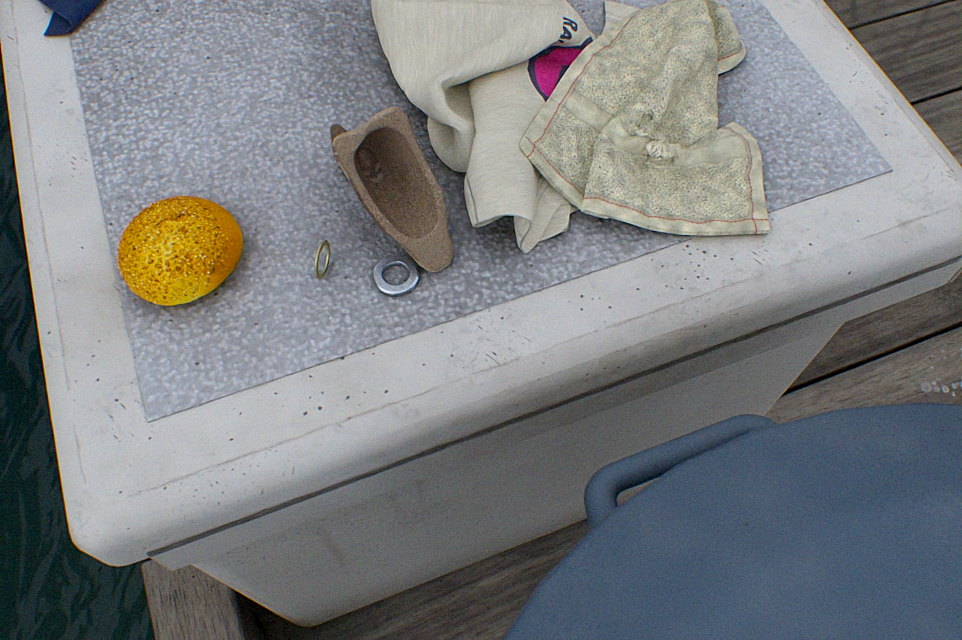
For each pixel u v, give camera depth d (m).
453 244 0.542
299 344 0.507
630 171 0.547
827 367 1.153
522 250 0.535
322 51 0.625
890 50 1.444
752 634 0.315
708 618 0.319
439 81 0.544
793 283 0.534
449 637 0.986
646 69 0.584
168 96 0.604
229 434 0.481
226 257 0.513
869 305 0.604
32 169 0.575
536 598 0.343
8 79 0.622
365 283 0.528
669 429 0.790
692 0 0.578
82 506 0.464
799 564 0.329
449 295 0.523
